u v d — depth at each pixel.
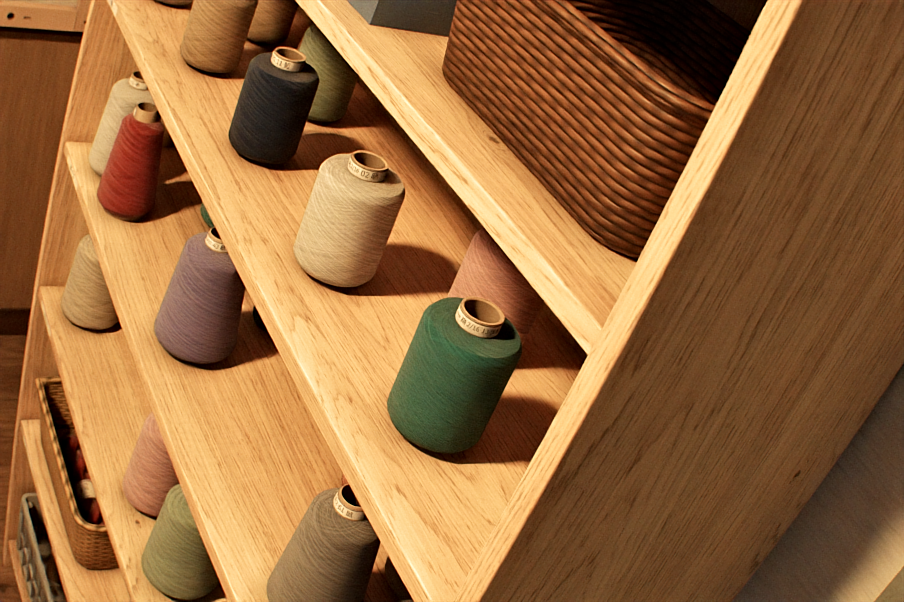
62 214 1.715
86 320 1.709
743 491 0.770
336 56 1.244
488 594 0.687
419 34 0.900
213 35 1.273
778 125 0.521
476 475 0.873
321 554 0.974
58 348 1.671
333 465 1.258
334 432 0.857
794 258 0.603
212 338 1.285
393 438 0.874
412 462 0.858
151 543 1.337
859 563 0.822
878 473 0.811
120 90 1.512
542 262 0.641
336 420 0.866
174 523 1.293
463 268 0.982
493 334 0.833
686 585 0.834
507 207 0.680
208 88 1.283
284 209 1.109
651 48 0.918
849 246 0.625
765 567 0.908
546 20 0.700
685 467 0.700
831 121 0.539
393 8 0.876
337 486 1.231
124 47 1.580
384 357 0.961
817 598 0.857
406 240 1.147
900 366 0.771
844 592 0.833
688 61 0.887
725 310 0.603
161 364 1.290
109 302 1.710
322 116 1.287
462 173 0.709
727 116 0.513
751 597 0.920
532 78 0.721
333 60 1.246
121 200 1.482
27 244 2.653
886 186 0.604
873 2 0.495
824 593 0.851
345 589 0.995
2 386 2.625
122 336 1.757
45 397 1.837
